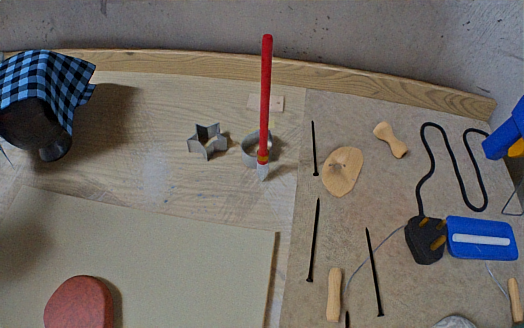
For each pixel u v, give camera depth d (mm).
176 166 428
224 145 440
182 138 462
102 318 260
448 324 256
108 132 467
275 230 371
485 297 309
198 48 555
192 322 286
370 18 456
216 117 494
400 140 474
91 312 263
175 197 395
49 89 328
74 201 369
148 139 459
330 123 491
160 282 311
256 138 454
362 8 443
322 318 303
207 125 481
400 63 506
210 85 548
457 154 461
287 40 513
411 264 342
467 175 433
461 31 429
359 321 300
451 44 455
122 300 294
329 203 395
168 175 417
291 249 354
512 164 538
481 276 328
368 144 465
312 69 517
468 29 422
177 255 333
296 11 469
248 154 446
